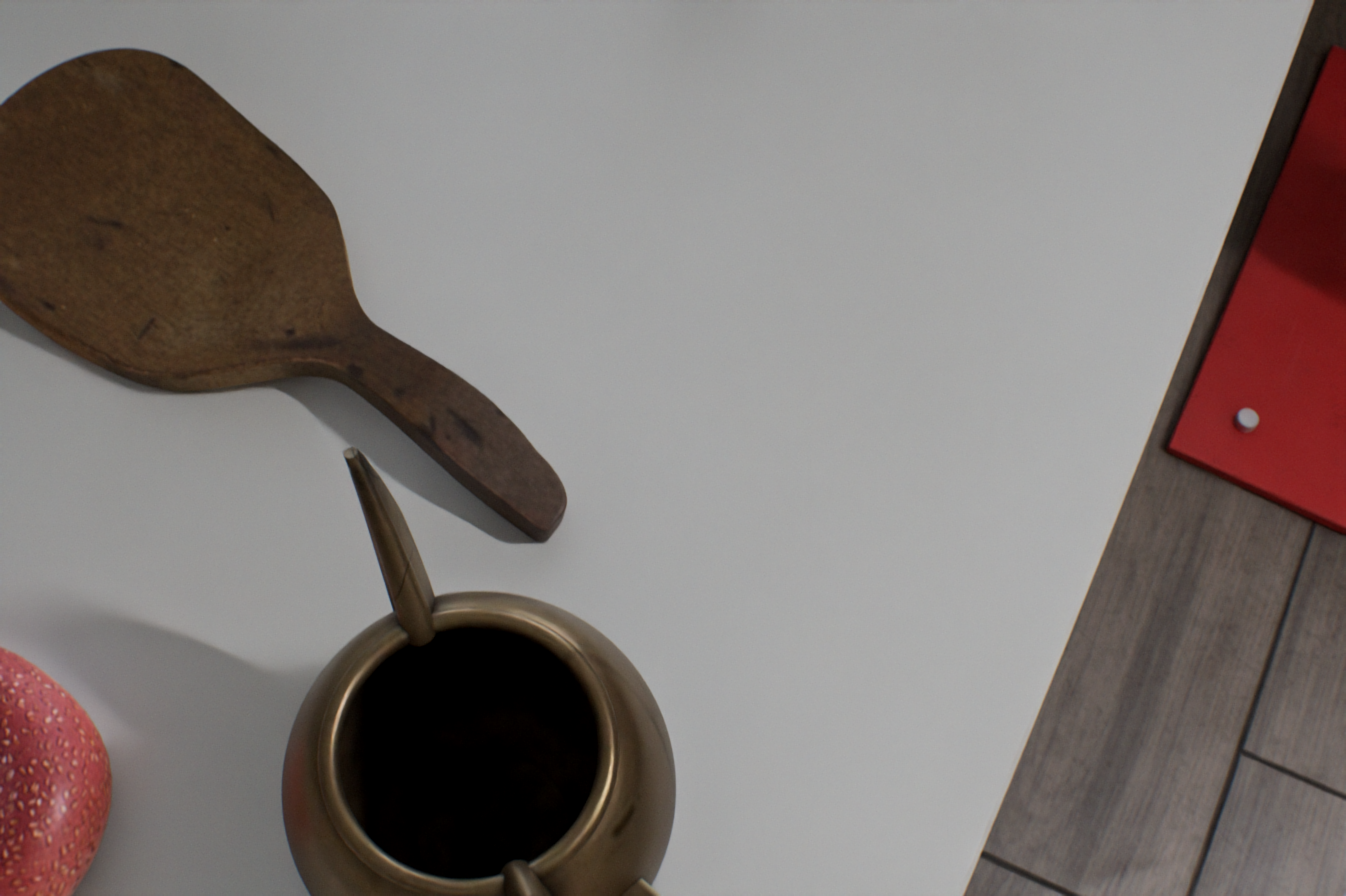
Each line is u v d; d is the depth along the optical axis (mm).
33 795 407
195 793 435
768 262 509
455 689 422
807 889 426
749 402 488
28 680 424
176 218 508
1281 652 1264
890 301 504
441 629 364
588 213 516
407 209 516
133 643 453
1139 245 514
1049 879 1186
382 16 550
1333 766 1224
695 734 444
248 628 456
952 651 455
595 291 504
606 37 547
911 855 430
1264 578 1291
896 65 543
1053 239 514
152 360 483
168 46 543
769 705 448
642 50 545
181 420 483
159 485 474
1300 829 1203
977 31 550
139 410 485
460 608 366
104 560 464
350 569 464
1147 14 555
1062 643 457
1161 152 530
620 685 364
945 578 465
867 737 444
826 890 426
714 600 461
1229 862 1192
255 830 431
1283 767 1224
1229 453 1325
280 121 530
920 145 529
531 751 430
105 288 495
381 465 478
